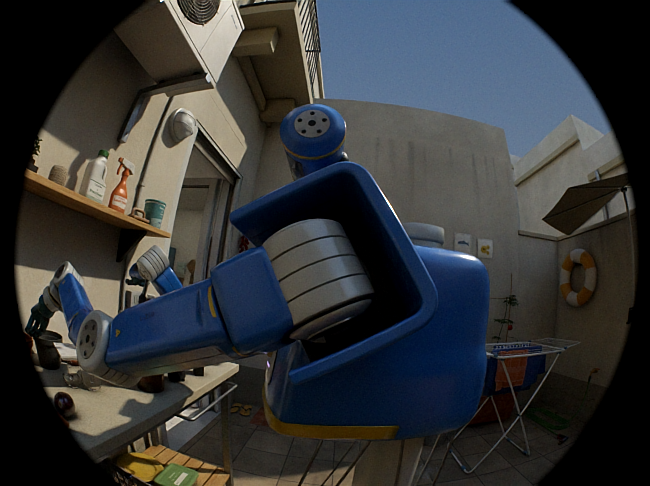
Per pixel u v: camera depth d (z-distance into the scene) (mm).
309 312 229
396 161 2801
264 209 274
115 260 982
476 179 2736
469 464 1408
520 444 1495
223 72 1660
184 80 877
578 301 1958
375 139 2849
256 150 2732
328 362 219
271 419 348
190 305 260
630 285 1260
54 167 486
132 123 900
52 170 482
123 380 285
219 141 1884
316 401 334
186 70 862
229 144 2069
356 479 470
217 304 252
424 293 225
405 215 2715
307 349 318
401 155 2809
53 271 607
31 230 485
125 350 249
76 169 668
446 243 2656
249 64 1963
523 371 1455
